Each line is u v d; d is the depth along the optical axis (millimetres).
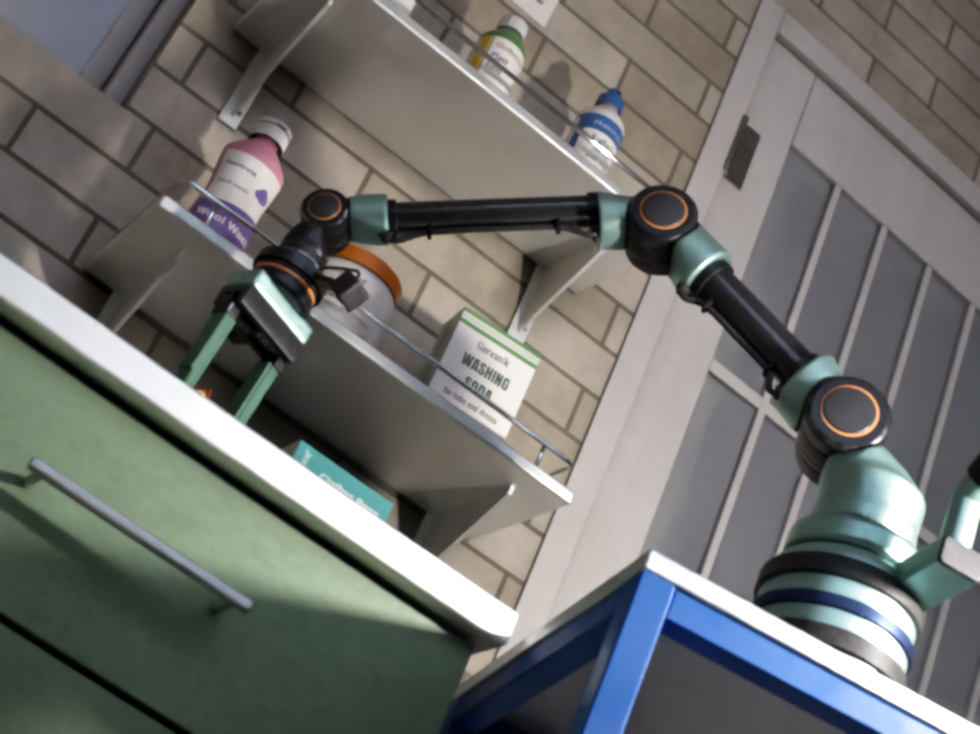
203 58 1987
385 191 2076
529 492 1872
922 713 1243
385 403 1832
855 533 1446
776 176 2456
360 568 1371
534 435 1865
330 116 2062
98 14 2047
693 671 1305
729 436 2293
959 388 2568
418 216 1669
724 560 2234
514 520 1932
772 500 2305
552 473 1912
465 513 1925
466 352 1937
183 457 1306
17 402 1245
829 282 2473
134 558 1263
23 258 1803
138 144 1913
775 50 2527
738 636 1214
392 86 1999
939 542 1385
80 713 1209
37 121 1852
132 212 1887
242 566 1308
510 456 1834
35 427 1248
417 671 1366
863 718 1225
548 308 2162
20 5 1993
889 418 1530
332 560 1351
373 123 2063
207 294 1787
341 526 1338
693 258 1629
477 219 1671
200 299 1799
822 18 2592
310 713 1306
